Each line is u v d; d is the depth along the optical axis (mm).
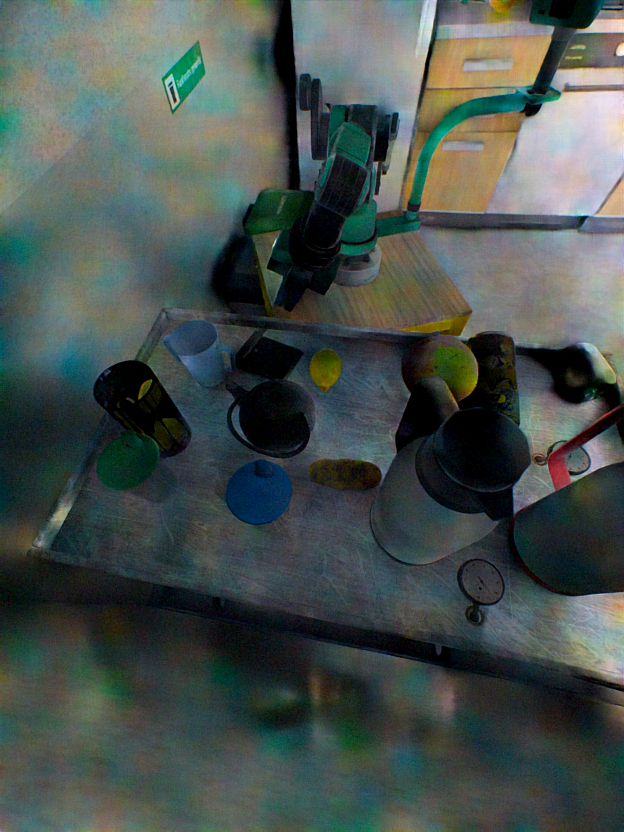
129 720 199
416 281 851
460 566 431
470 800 185
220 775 158
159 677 298
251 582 439
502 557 439
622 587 327
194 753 174
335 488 481
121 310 835
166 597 1224
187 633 624
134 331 894
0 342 561
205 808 133
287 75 1972
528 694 738
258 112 1586
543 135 1752
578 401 537
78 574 799
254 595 412
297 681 391
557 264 2014
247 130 1481
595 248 2068
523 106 658
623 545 291
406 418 392
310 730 239
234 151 1374
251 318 650
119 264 809
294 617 1173
